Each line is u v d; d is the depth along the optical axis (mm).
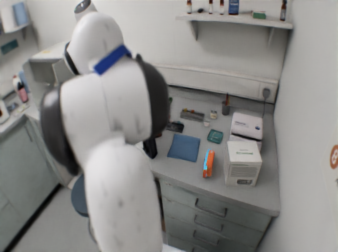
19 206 1384
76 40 251
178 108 1161
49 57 1068
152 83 257
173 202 876
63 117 214
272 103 996
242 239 771
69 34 1526
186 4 975
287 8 739
